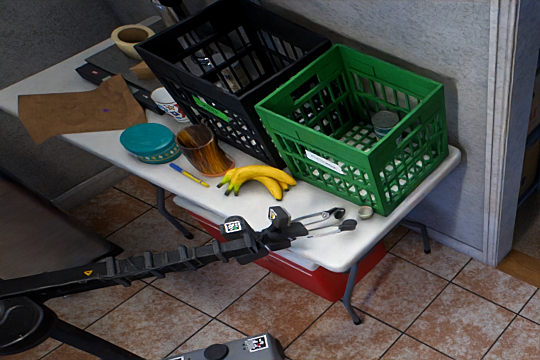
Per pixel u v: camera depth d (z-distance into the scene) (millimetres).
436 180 1605
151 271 1185
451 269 2280
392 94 1660
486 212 1915
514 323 2138
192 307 2190
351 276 1864
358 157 1299
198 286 2241
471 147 1667
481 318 2151
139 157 1596
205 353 1895
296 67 1445
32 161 2242
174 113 1659
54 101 1738
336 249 1459
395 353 2071
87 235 2172
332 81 1628
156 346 2100
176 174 1599
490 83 1381
